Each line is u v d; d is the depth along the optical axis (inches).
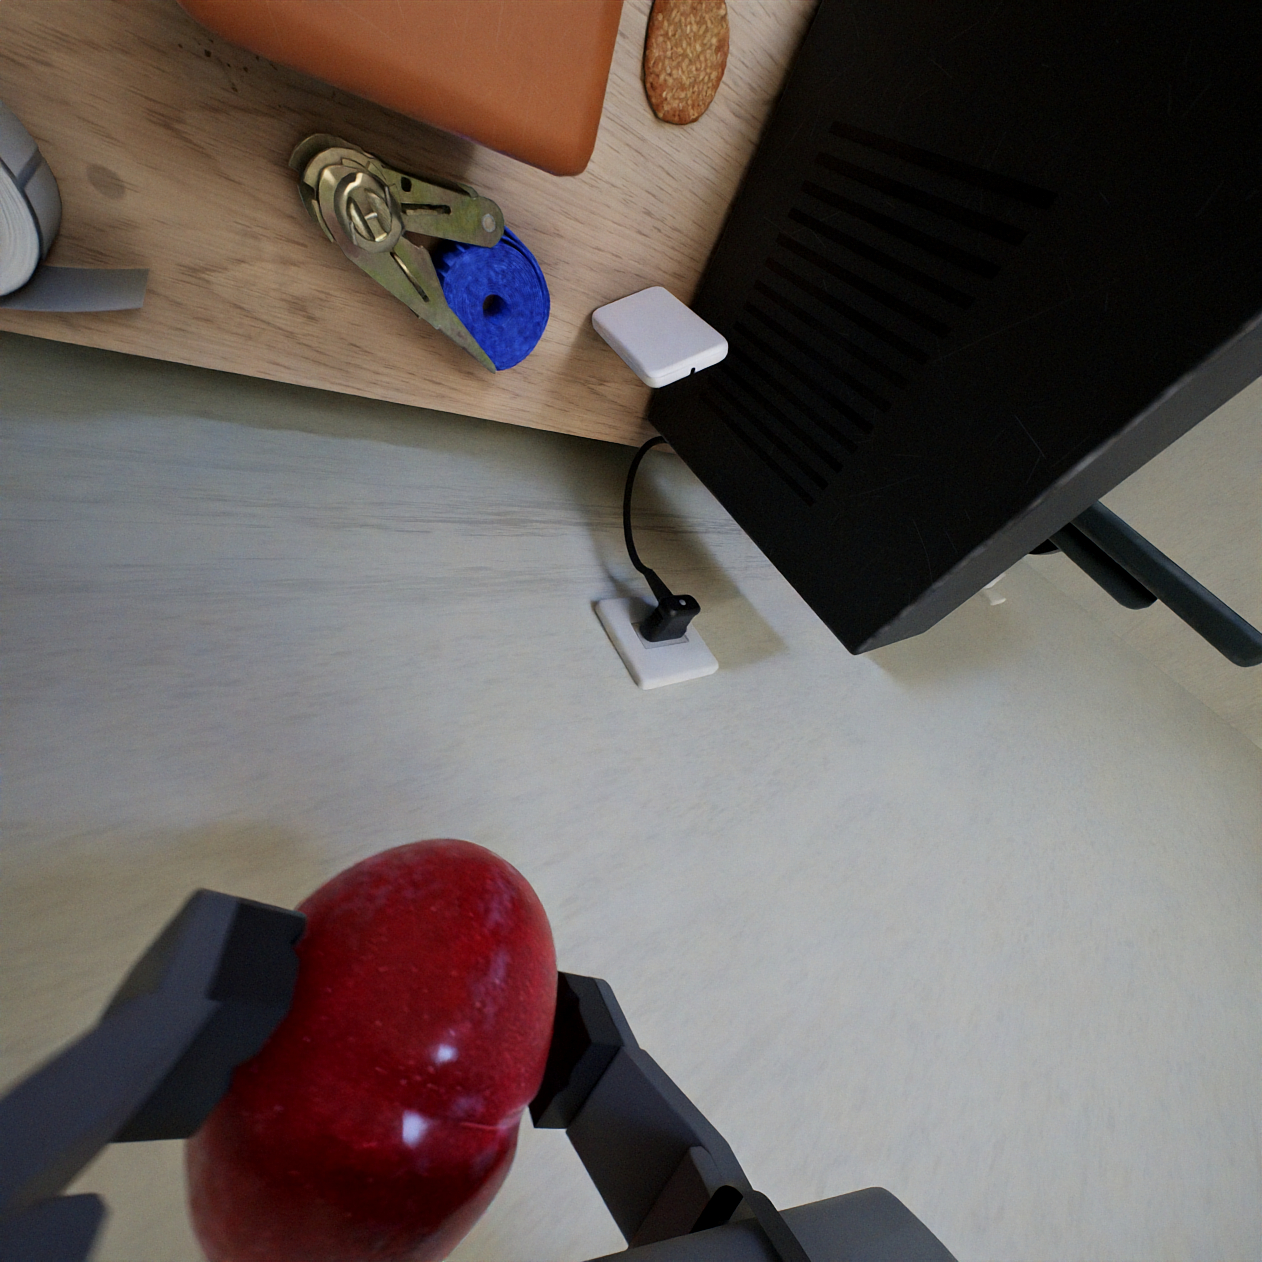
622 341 11.95
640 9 9.00
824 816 12.55
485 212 9.35
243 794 7.46
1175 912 16.73
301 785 7.88
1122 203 6.83
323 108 8.17
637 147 10.65
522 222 10.74
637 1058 3.43
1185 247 6.42
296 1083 2.22
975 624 28.82
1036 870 14.91
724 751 12.58
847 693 17.18
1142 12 6.47
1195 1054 12.50
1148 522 42.78
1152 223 6.63
